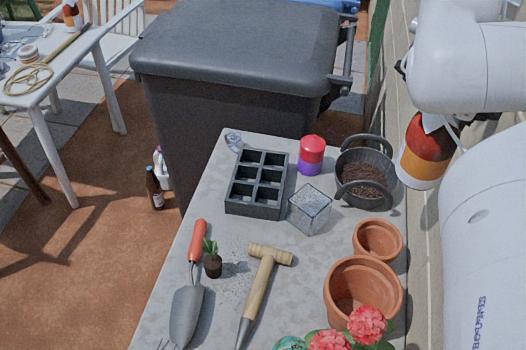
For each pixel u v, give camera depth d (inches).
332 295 31.31
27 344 60.82
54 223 78.66
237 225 38.76
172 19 55.42
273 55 48.77
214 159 44.83
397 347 30.55
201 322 31.90
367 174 42.54
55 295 67.68
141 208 82.23
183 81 50.88
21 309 65.16
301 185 42.50
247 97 50.55
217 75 48.02
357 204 39.63
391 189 40.30
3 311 64.51
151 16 143.55
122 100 107.47
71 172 88.62
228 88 50.14
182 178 66.56
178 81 51.06
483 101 11.47
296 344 27.96
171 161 63.83
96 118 102.03
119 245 75.82
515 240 5.96
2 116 101.93
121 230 78.25
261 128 54.02
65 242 75.65
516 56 10.47
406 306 33.22
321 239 37.85
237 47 49.94
